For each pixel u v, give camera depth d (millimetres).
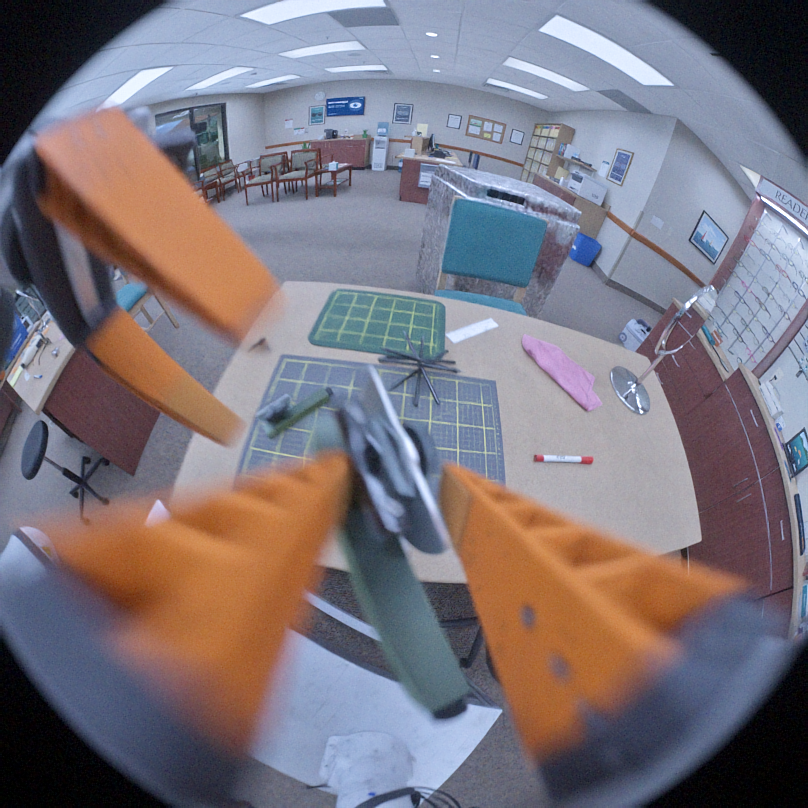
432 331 623
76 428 563
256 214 2963
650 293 2653
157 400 82
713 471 875
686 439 1162
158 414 1173
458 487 73
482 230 957
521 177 5003
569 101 2010
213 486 376
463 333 633
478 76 2246
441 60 1762
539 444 490
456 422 495
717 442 883
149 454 1047
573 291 2432
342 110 3859
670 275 2299
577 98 1718
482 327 655
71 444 897
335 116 4030
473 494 63
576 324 2064
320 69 2136
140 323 1590
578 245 2817
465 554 59
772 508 354
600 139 2075
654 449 512
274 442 434
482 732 250
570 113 2538
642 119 1078
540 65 1132
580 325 2069
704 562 721
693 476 1038
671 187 1364
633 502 430
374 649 768
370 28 821
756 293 637
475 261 1071
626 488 448
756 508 471
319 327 596
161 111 1170
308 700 280
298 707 265
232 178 3560
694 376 1149
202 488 369
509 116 3658
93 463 902
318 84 3140
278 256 2184
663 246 2032
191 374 1366
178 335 1537
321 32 783
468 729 258
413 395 518
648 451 507
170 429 1152
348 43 1175
